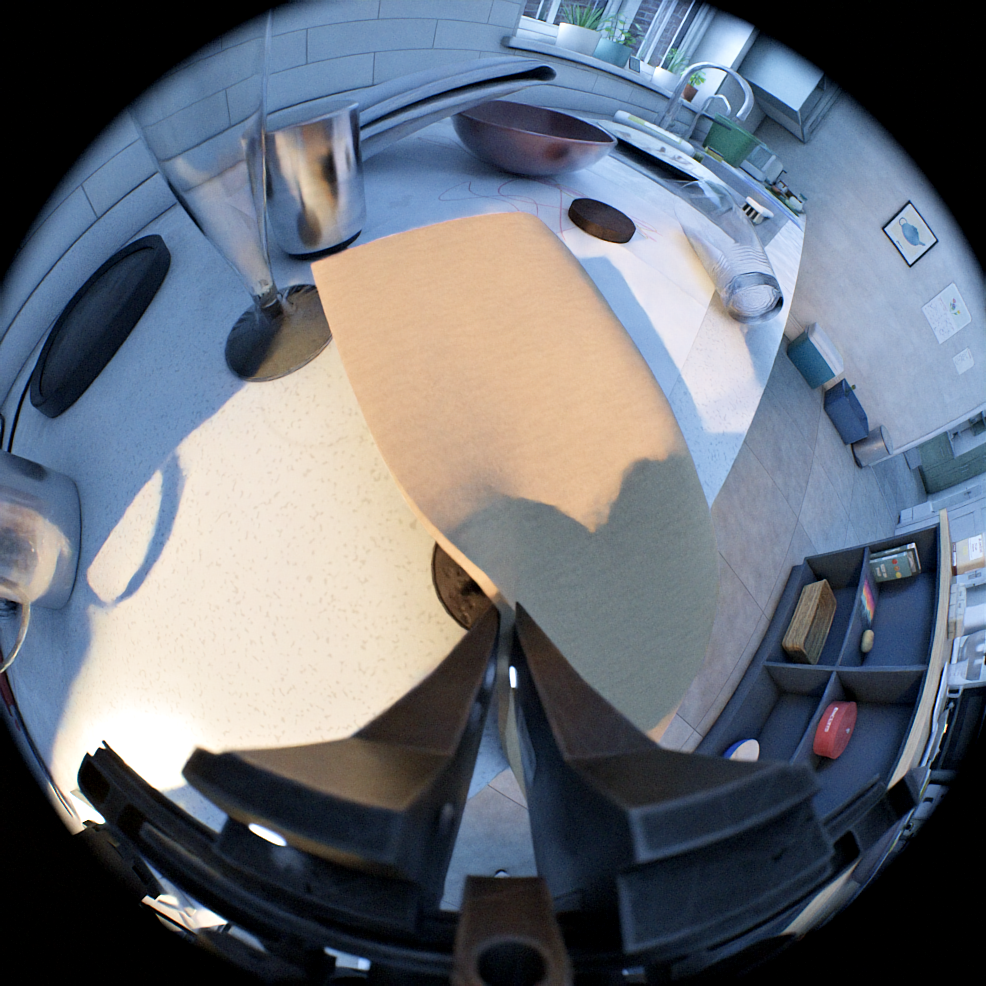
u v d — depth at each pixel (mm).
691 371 178
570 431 112
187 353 128
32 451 80
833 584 1056
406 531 127
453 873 705
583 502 114
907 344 913
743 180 557
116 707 72
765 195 590
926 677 252
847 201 658
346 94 187
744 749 846
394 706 50
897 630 568
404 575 123
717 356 188
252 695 99
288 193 102
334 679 108
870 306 1049
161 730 79
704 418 169
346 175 111
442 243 108
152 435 114
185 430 119
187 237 150
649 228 226
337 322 97
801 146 606
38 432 85
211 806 73
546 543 111
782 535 1291
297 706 102
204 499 114
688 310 195
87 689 67
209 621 102
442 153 218
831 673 658
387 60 160
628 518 115
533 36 232
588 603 112
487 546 90
